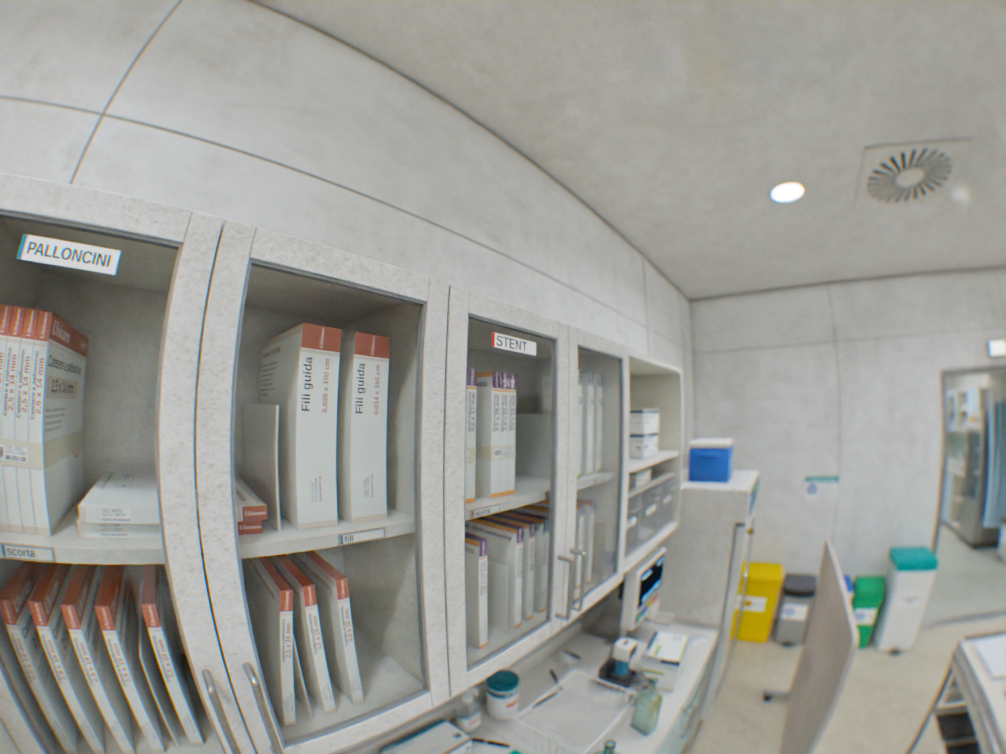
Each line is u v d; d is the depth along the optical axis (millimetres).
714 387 3120
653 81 973
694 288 2998
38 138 246
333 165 813
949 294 1694
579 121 1219
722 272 2585
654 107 1096
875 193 1215
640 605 1275
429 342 558
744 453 2872
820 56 661
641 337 2247
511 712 926
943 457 1659
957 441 3452
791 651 1926
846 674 657
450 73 989
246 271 357
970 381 3068
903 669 1137
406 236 987
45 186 157
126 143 417
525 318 741
